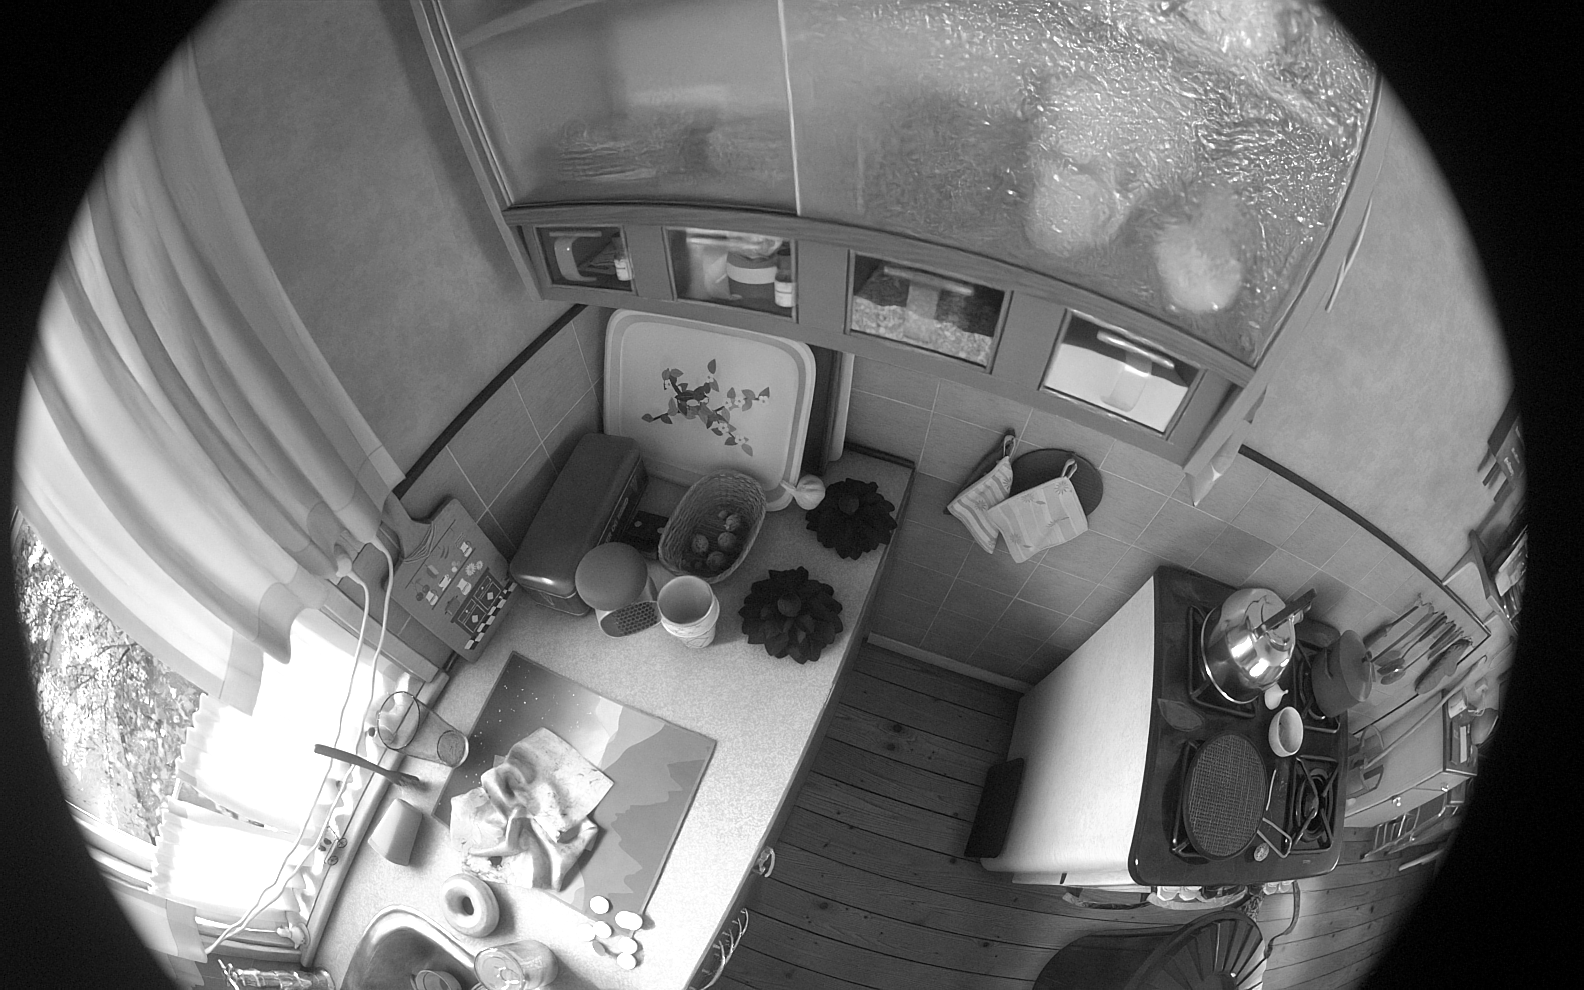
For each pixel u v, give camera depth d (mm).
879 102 275
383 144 354
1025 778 1124
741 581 833
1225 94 136
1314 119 96
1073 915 1016
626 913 527
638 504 931
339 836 521
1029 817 985
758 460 881
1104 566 922
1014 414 770
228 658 301
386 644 598
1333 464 473
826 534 856
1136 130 202
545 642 775
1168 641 702
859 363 833
